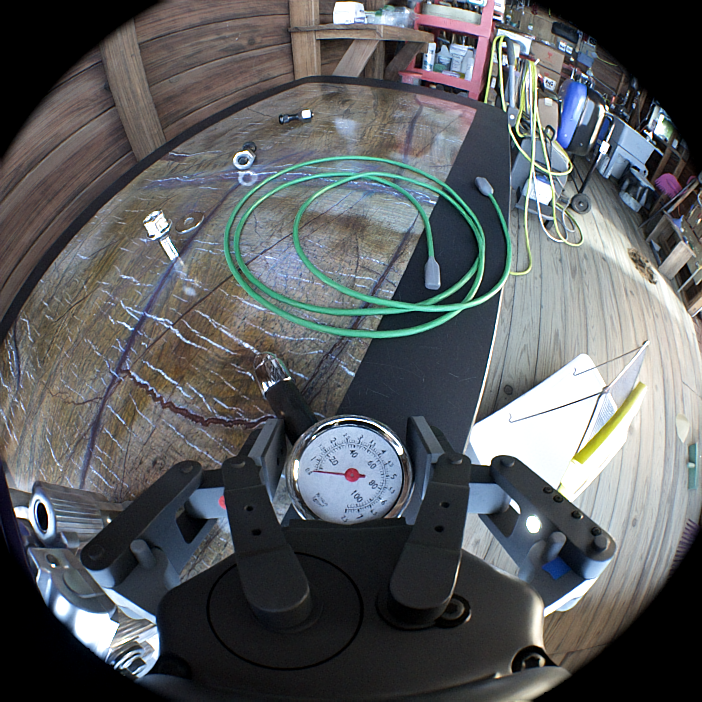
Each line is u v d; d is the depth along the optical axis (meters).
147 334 0.178
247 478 0.084
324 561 0.054
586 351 1.005
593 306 1.124
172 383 0.162
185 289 0.196
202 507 0.083
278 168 0.275
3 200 0.168
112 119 0.301
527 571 0.050
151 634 0.055
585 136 1.082
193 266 0.207
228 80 0.493
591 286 1.187
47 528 0.051
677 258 1.138
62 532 0.051
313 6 0.413
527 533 0.063
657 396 0.883
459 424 0.155
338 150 0.294
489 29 0.666
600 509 0.693
